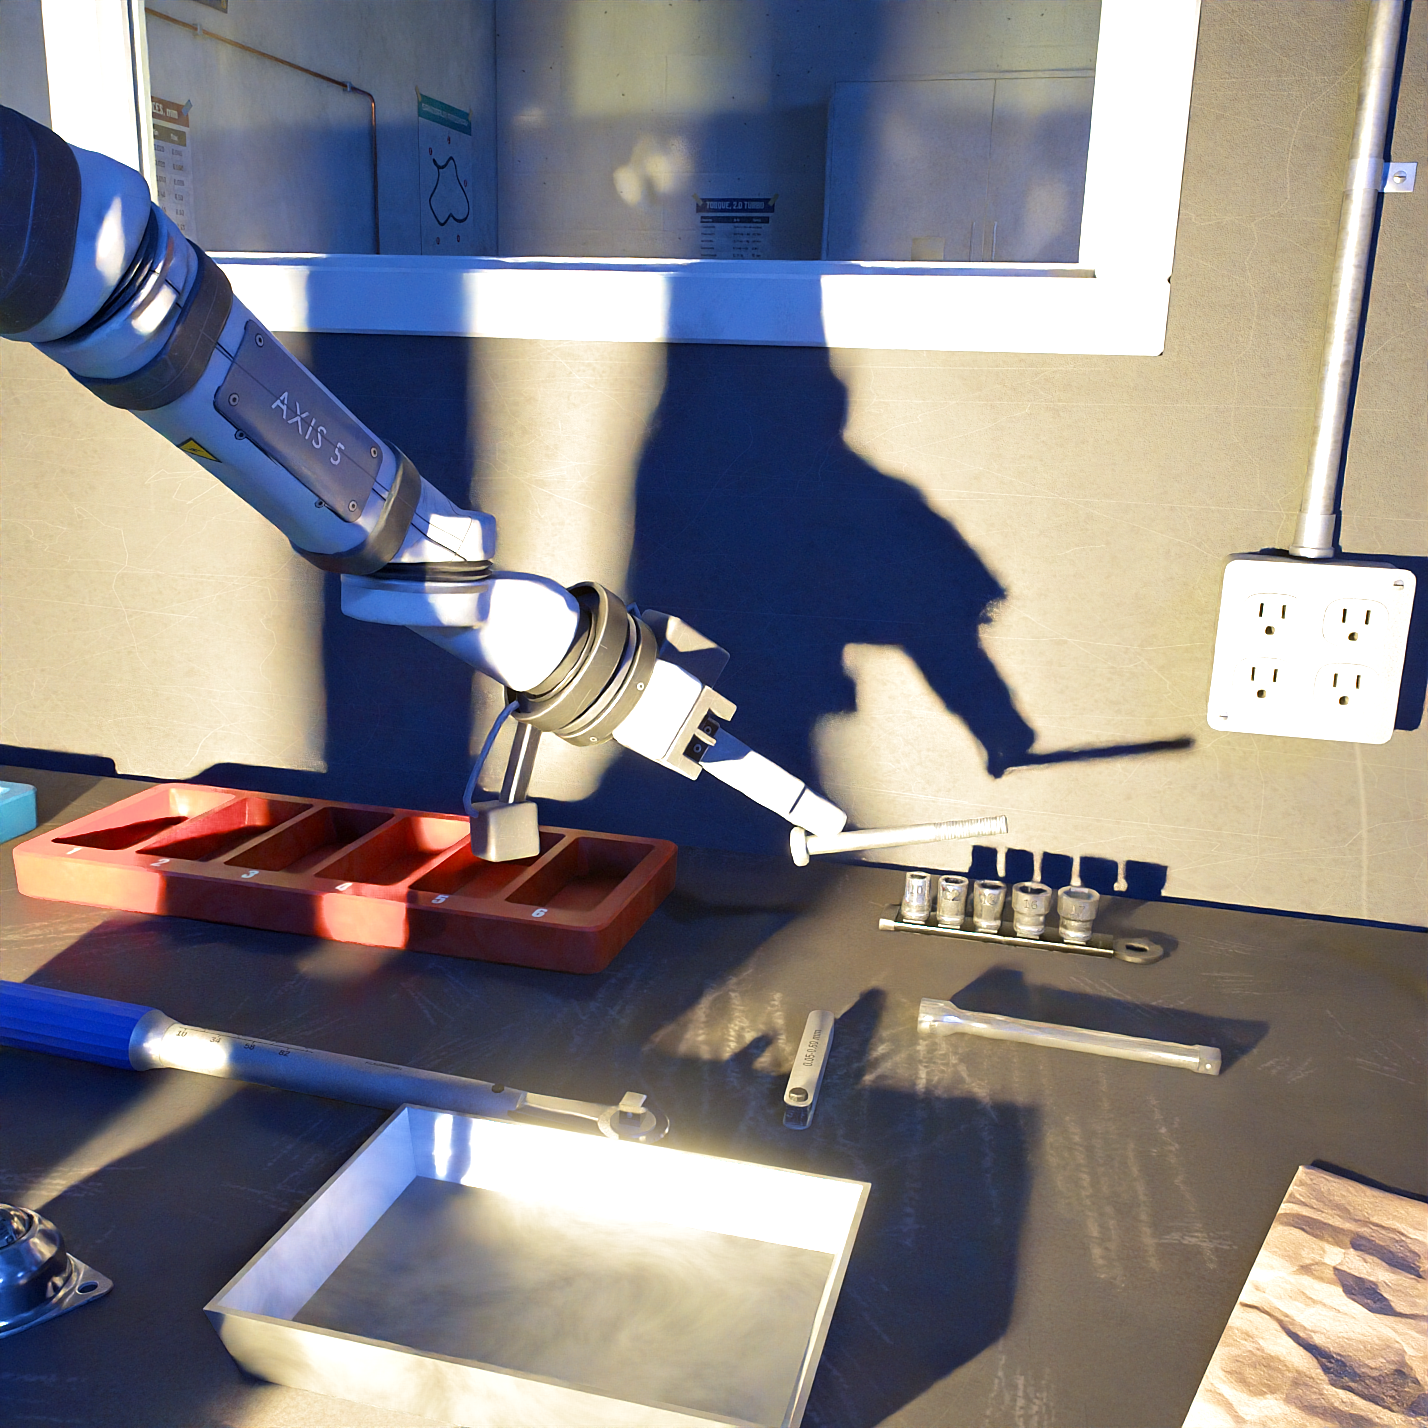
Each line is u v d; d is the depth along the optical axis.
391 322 0.998
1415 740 0.893
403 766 1.087
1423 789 0.898
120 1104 0.647
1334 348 0.836
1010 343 0.894
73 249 0.382
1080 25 4.801
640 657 0.608
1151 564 0.909
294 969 0.792
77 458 1.098
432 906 0.807
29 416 1.100
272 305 1.019
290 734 1.106
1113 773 0.947
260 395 0.456
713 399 0.958
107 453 1.090
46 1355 0.486
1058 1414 0.473
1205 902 0.951
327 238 4.321
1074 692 0.941
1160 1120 0.661
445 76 4.958
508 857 0.605
